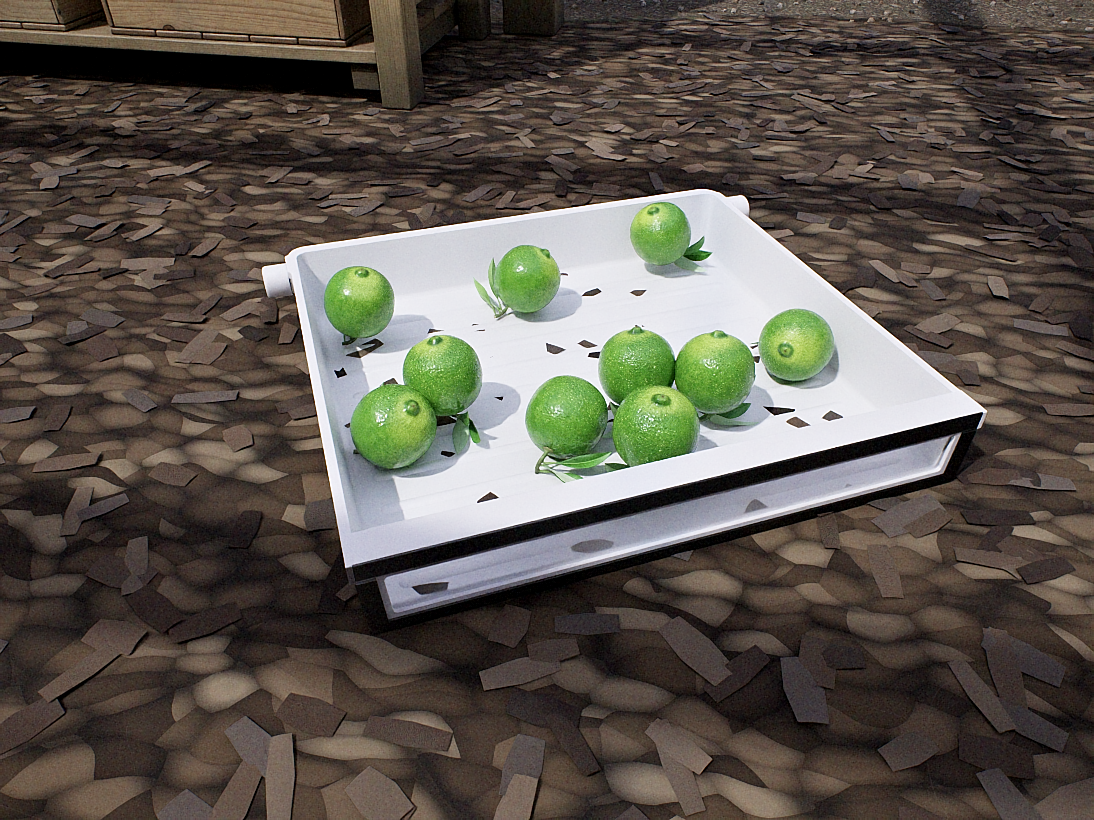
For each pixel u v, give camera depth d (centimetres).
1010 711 41.4
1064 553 50.0
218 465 56.4
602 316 71.2
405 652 44.5
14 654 44.5
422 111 114.5
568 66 131.5
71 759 39.8
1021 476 55.1
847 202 90.2
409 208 89.3
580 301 73.2
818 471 55.4
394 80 112.3
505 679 43.0
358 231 84.9
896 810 37.7
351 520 46.1
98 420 60.4
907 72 128.3
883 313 71.9
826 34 146.2
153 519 52.4
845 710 41.7
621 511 45.9
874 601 47.1
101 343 68.1
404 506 52.7
